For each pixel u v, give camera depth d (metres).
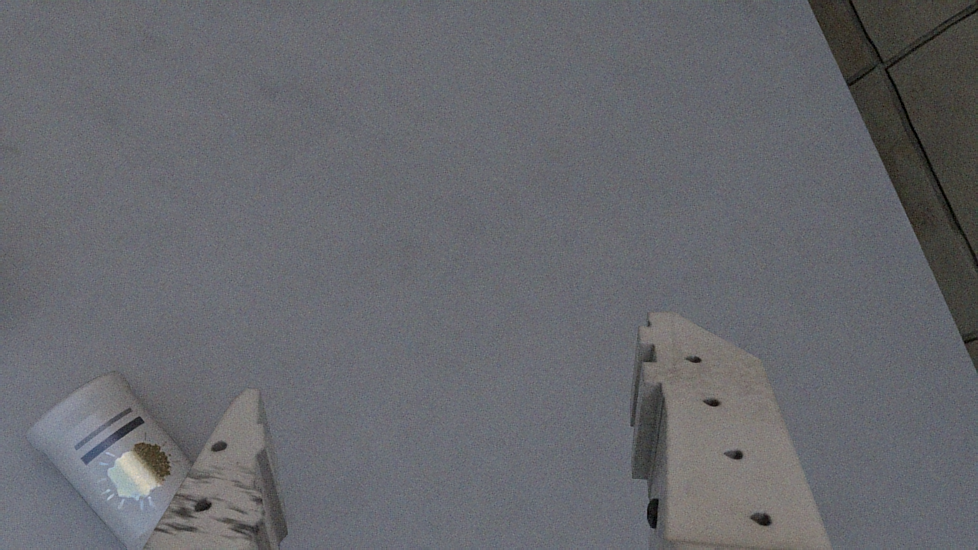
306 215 0.391
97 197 0.348
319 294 0.378
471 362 0.400
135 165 0.361
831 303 0.545
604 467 0.411
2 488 0.290
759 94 0.603
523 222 0.450
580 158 0.490
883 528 0.484
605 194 0.488
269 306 0.364
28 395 0.306
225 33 0.410
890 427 0.523
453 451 0.377
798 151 0.597
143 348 0.332
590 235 0.469
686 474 0.078
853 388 0.521
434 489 0.366
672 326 0.107
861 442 0.505
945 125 0.975
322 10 0.445
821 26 1.124
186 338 0.342
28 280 0.322
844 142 0.630
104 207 0.348
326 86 0.426
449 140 0.449
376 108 0.435
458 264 0.420
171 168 0.369
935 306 0.600
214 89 0.395
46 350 0.315
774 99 0.609
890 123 1.044
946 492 0.523
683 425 0.086
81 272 0.333
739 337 0.492
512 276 0.432
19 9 0.365
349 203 0.404
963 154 0.959
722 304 0.497
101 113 0.364
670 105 0.550
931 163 0.999
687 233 0.507
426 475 0.366
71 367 0.317
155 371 0.331
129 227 0.349
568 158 0.486
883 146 1.058
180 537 0.074
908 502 0.503
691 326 0.107
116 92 0.371
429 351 0.392
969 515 0.525
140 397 0.324
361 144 0.422
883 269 0.588
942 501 0.518
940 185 0.991
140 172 0.361
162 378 0.331
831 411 0.504
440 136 0.448
